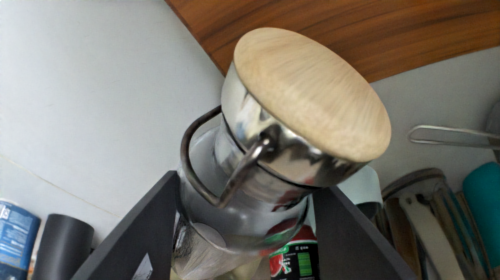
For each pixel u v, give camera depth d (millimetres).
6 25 51
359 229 58
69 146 133
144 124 127
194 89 109
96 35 74
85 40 74
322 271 87
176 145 146
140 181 181
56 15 59
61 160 145
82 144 134
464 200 243
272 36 53
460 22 57
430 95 111
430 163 181
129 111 116
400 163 179
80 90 97
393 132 143
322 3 64
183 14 66
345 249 67
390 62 84
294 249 264
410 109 123
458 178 213
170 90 108
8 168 142
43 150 132
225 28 73
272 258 280
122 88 102
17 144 120
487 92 99
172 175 96
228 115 56
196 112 123
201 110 122
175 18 75
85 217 245
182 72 99
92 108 109
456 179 215
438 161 178
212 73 102
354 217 62
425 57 78
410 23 65
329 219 82
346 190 164
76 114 111
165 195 87
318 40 78
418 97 113
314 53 58
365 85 62
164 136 138
